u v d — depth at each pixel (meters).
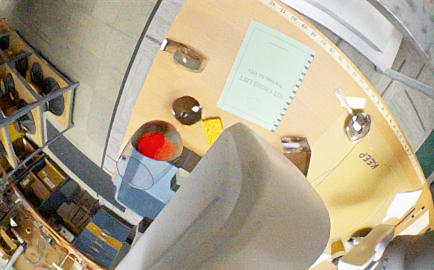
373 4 0.285
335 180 0.445
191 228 0.079
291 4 0.829
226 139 0.095
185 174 0.157
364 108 0.347
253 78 0.378
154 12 1.128
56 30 1.325
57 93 1.288
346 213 0.490
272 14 0.316
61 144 2.081
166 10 1.112
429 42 0.225
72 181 2.369
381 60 0.792
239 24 0.341
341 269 0.278
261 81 0.377
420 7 0.192
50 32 1.347
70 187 2.275
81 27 1.272
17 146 2.249
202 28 0.360
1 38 1.276
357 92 0.337
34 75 1.400
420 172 0.356
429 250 0.102
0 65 0.979
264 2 0.308
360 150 0.389
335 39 0.954
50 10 1.223
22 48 1.380
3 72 1.103
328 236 0.059
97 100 1.584
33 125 1.226
